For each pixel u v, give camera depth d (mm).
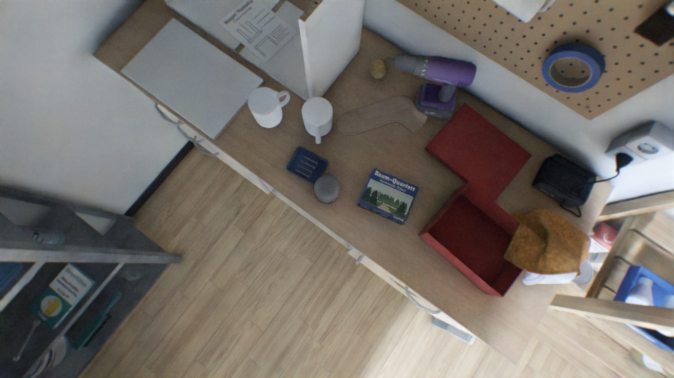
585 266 1208
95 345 1610
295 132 1039
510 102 1018
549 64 757
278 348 1714
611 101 786
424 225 983
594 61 693
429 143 1012
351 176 1011
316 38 785
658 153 791
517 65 866
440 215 894
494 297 942
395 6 985
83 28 1050
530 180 1019
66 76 1095
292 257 1815
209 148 1617
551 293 947
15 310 1265
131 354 1696
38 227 1334
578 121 920
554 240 886
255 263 1805
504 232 978
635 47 659
